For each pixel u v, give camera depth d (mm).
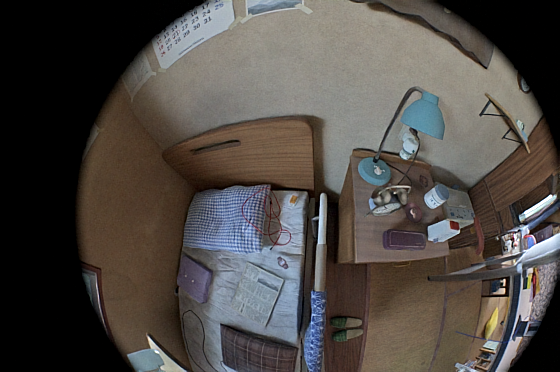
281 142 461
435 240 388
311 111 400
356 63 221
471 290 804
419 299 851
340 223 804
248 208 586
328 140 528
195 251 595
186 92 205
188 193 719
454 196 526
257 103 350
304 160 557
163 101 174
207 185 723
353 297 886
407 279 923
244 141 440
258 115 400
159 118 232
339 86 303
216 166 561
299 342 490
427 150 486
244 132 399
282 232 657
